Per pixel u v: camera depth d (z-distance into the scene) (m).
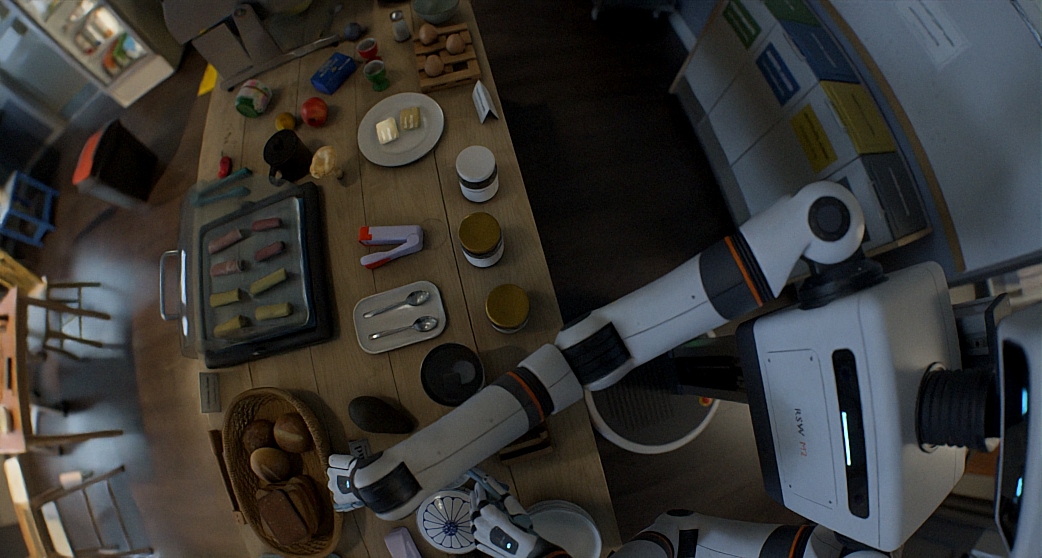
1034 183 0.344
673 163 1.617
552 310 0.672
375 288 0.661
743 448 1.396
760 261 0.353
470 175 0.603
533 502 0.607
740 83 1.181
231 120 0.713
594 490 0.616
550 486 0.614
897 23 0.610
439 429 0.398
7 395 0.471
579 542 0.550
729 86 1.257
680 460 1.377
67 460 1.044
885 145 0.791
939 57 0.522
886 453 0.227
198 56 1.645
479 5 1.756
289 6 0.616
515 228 0.696
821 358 0.316
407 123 0.704
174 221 1.426
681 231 1.555
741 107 1.231
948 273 0.727
